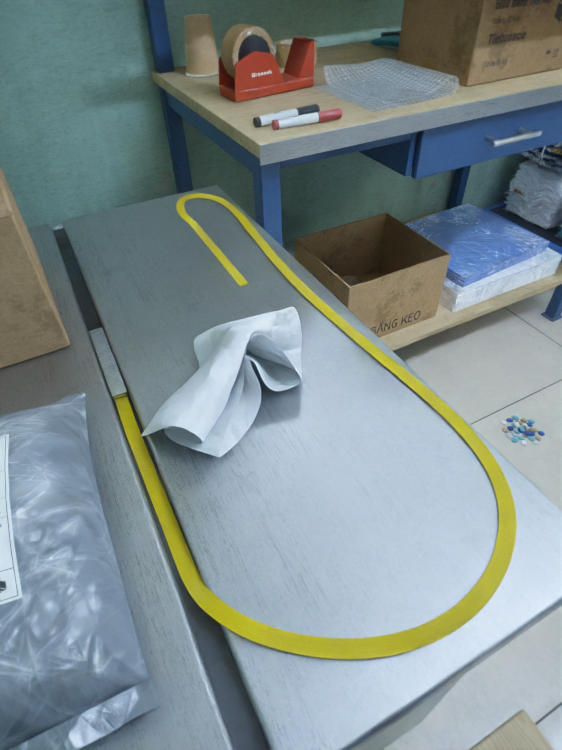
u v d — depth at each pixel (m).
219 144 0.991
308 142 0.823
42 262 0.665
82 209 1.343
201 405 0.395
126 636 0.287
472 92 0.978
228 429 0.437
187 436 0.420
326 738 0.271
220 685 0.303
